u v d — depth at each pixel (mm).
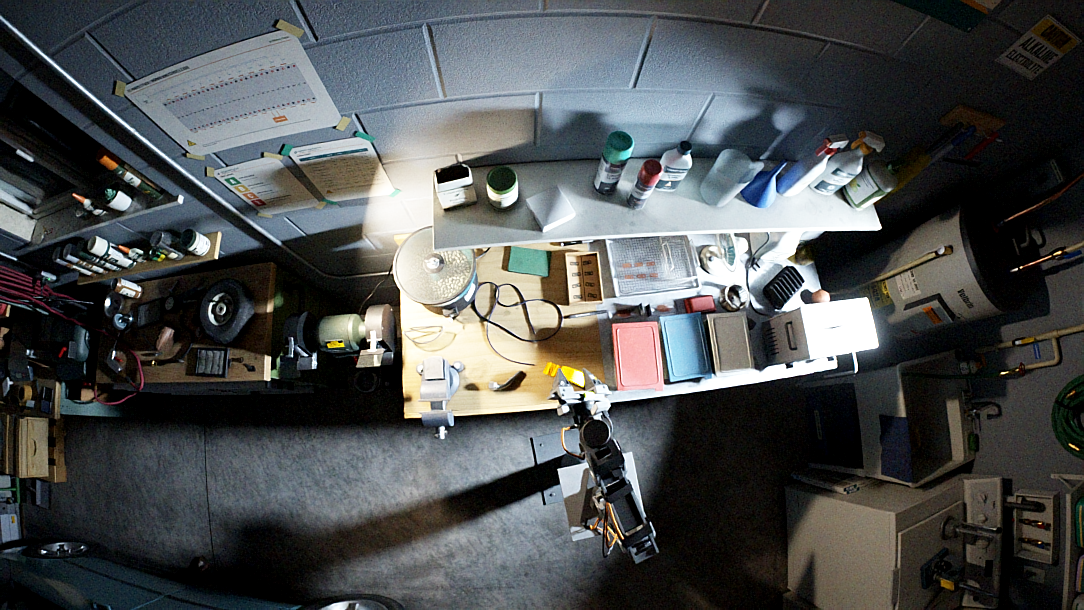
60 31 355
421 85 735
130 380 1294
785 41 622
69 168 818
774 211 1012
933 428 1475
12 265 1020
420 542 2023
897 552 1133
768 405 2189
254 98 673
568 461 1913
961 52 525
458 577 1974
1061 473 771
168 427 2157
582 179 1032
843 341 1110
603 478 879
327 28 559
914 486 1248
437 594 1946
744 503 2049
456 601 1937
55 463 1945
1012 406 1072
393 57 652
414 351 1386
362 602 1827
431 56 666
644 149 1016
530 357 1379
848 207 1020
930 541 1111
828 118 847
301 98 706
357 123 819
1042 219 891
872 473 1517
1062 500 740
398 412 2205
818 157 859
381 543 2018
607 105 840
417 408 1338
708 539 2004
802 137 939
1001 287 929
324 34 570
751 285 1438
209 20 473
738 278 1445
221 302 1346
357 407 2210
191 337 1348
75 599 1097
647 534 852
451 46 647
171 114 642
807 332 1120
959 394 1340
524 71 727
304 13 519
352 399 2222
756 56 672
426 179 1083
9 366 1334
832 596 1463
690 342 1288
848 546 1425
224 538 1989
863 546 1326
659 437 2160
